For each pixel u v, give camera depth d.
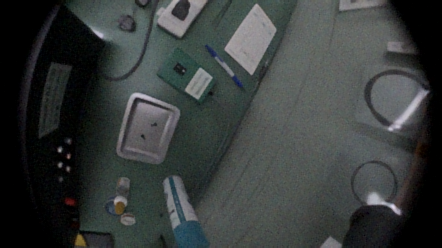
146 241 0.275
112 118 0.167
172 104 0.218
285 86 0.257
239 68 0.266
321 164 0.155
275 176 0.207
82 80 0.101
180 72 0.181
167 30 0.159
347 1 0.150
